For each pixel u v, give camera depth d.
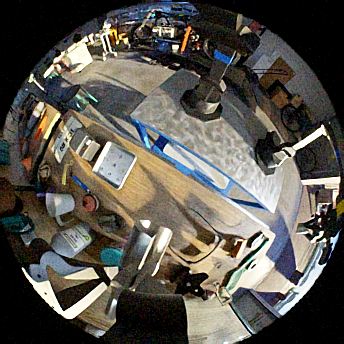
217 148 0.427
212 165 0.450
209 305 0.274
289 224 1.417
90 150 0.293
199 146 0.420
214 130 0.432
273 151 0.371
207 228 0.365
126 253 0.057
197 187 0.371
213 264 0.357
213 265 0.357
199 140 0.422
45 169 0.273
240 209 0.422
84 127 0.344
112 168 0.345
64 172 0.297
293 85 0.776
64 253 0.141
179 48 1.008
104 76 1.236
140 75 1.292
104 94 1.216
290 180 1.467
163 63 1.268
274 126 1.504
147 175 0.358
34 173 0.293
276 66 0.721
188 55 0.997
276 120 1.532
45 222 0.228
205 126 0.429
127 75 1.274
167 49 0.981
